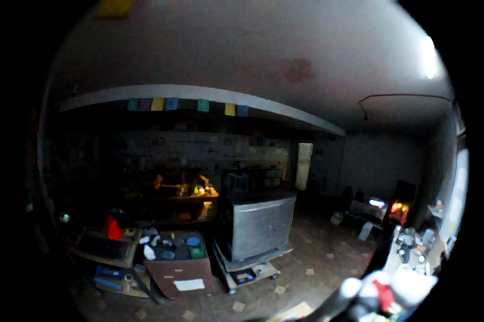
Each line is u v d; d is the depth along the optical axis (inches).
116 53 19.78
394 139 77.77
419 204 33.78
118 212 65.14
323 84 49.47
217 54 37.18
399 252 18.41
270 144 212.04
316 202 160.86
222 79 59.18
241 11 16.89
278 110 91.69
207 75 54.12
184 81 58.47
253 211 39.06
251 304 37.74
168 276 29.95
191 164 158.16
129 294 21.44
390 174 84.44
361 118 78.85
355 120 89.28
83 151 74.80
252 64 44.05
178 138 161.53
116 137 121.83
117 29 10.01
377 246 56.79
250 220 39.25
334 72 36.63
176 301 32.81
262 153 215.30
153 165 152.53
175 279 31.17
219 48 33.51
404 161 67.28
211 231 95.74
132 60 28.35
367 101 48.32
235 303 38.03
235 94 76.76
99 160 103.57
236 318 29.68
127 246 27.66
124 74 35.58
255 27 22.90
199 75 53.48
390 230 62.48
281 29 22.31
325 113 94.72
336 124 122.76
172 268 30.34
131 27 12.53
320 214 127.10
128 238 32.85
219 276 54.24
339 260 58.37
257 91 73.72
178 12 14.26
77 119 55.53
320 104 77.42
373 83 30.69
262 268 54.18
